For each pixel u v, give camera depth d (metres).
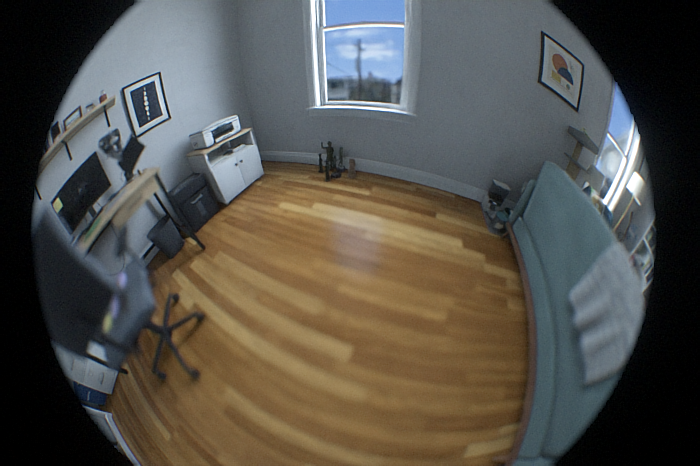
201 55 0.726
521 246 0.813
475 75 0.740
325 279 0.975
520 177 1.092
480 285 0.880
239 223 1.317
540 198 0.627
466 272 0.955
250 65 1.218
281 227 1.269
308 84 1.295
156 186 0.634
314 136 1.738
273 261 1.060
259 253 1.104
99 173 0.321
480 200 1.472
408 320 0.792
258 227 1.276
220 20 0.560
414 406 0.491
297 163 2.044
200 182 1.157
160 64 0.421
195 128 1.155
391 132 1.431
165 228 0.936
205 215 1.306
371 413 0.491
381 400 0.532
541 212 0.619
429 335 0.725
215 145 1.130
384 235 1.193
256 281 0.959
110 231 0.566
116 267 0.636
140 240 0.898
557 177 0.445
